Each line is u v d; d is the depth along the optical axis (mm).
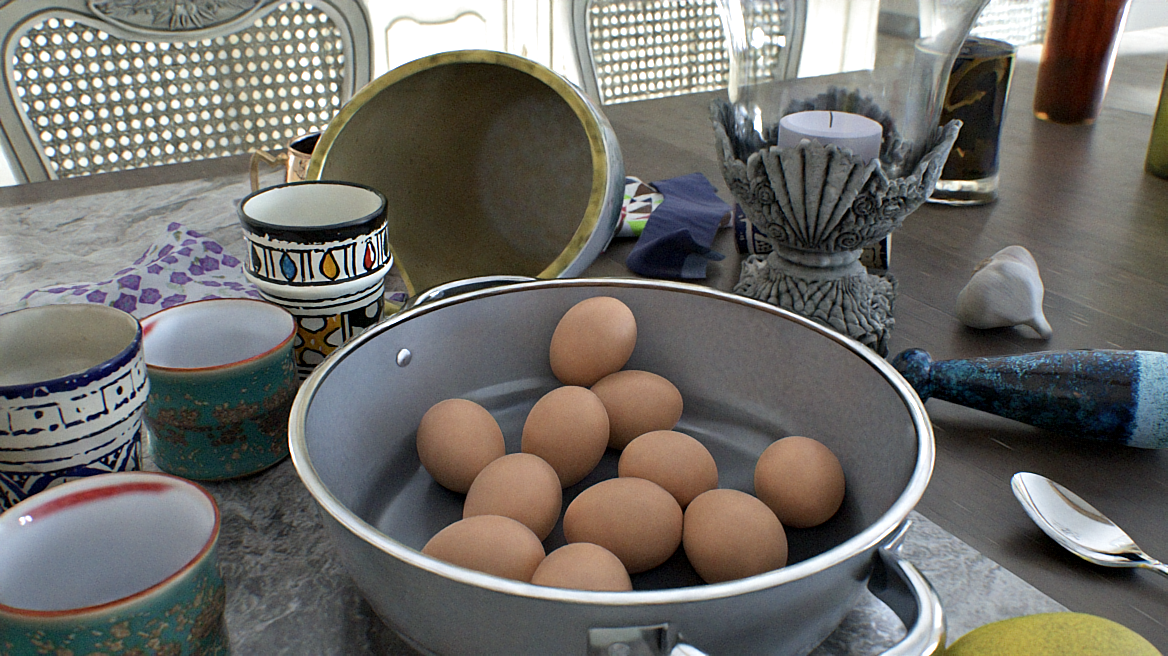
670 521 474
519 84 784
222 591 414
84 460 432
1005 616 472
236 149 1226
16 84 1080
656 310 614
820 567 375
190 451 544
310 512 535
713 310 603
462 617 383
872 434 523
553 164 806
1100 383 585
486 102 800
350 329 610
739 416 600
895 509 408
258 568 494
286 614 466
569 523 484
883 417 515
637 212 947
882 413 516
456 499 544
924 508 550
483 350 604
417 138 786
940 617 371
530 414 544
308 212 646
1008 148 1190
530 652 382
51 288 729
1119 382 582
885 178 635
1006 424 630
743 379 600
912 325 756
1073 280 838
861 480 523
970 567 503
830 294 704
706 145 1182
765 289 717
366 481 532
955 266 860
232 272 778
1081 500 538
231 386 531
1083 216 981
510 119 816
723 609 370
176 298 733
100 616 362
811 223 661
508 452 586
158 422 538
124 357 429
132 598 366
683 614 367
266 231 574
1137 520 544
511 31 2190
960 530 533
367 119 725
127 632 372
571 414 530
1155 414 576
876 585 409
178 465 549
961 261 871
